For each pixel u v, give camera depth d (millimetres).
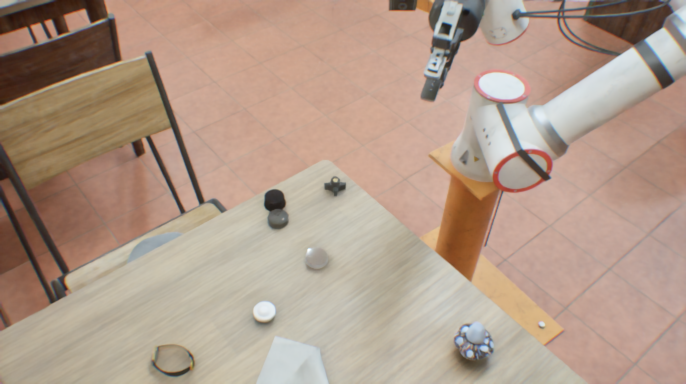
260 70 2759
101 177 2244
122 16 3062
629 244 2083
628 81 1031
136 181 2235
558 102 1098
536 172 1138
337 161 2341
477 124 1220
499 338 960
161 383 891
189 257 1057
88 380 892
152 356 896
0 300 1856
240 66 2777
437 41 779
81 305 982
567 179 2304
